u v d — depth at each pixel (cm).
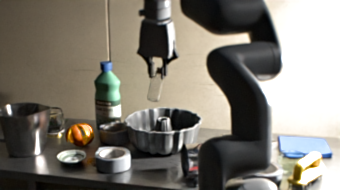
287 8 155.5
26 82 197.1
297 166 132.2
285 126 173.2
